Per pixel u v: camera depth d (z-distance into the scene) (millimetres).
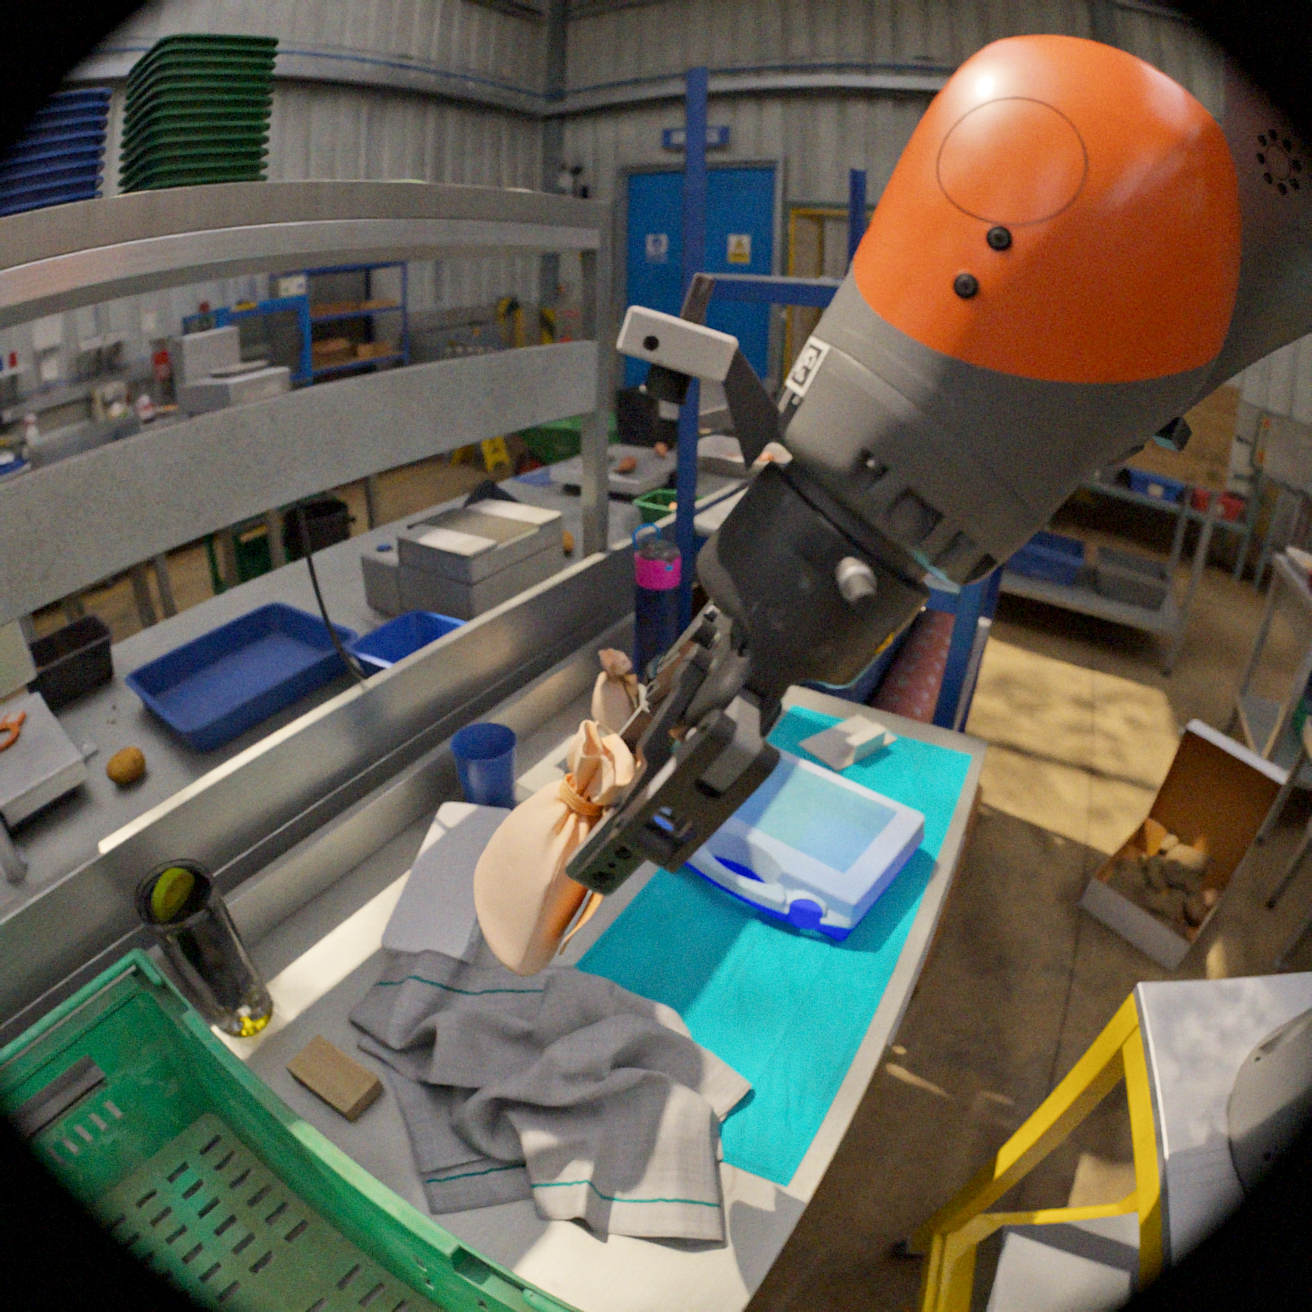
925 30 4096
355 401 635
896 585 225
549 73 5749
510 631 916
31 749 612
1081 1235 602
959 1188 960
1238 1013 428
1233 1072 375
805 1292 805
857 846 671
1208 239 140
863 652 240
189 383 2191
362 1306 281
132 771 663
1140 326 158
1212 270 146
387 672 754
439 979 536
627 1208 387
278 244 499
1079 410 178
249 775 602
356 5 3755
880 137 4754
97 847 464
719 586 243
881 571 222
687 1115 439
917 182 181
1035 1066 1187
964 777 846
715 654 267
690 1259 352
